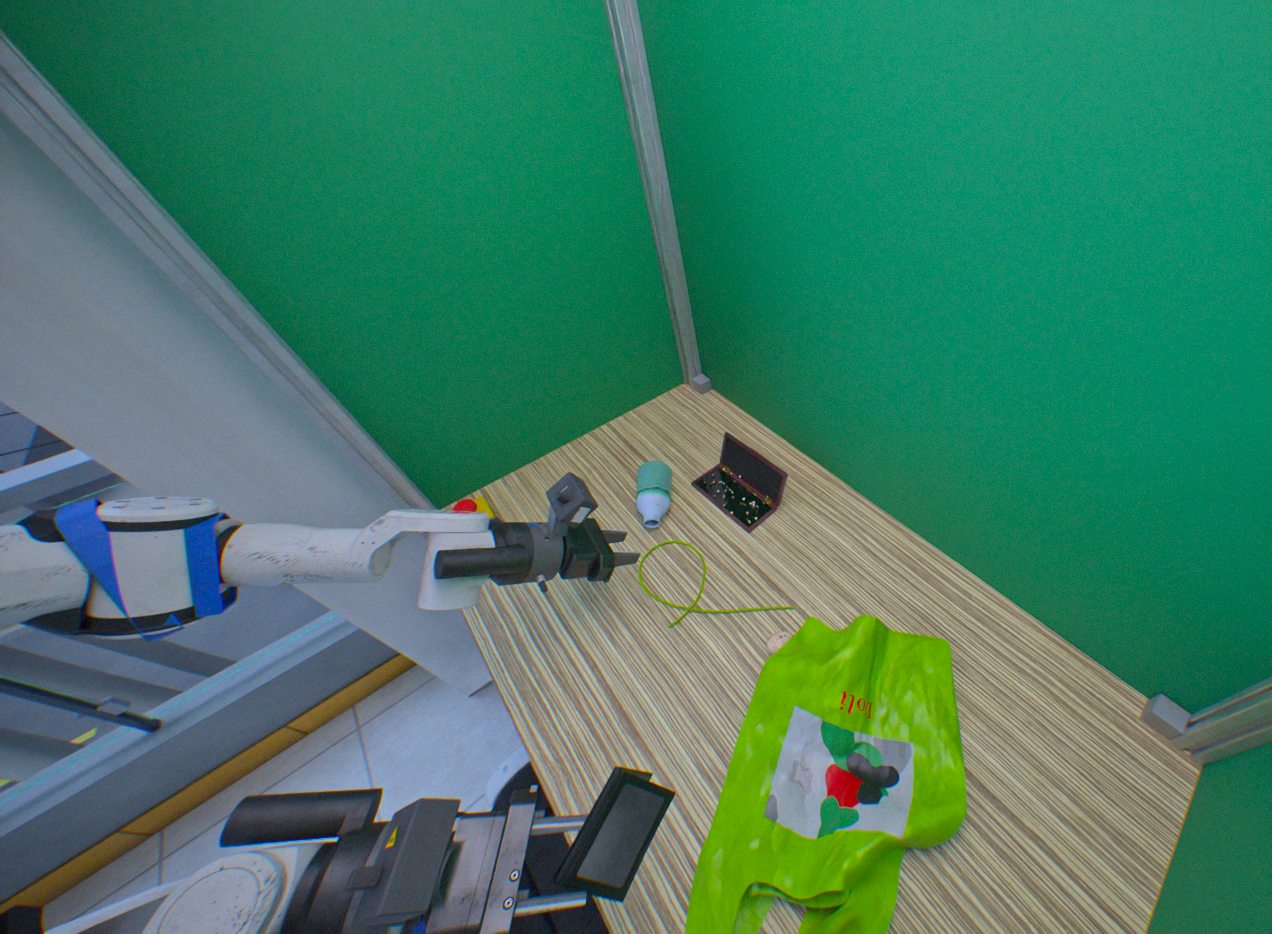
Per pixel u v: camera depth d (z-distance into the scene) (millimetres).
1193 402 459
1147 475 527
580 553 685
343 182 641
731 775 630
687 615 799
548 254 870
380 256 706
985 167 489
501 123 727
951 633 768
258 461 776
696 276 1026
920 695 683
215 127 547
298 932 348
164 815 1173
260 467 781
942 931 525
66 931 417
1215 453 467
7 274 535
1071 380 536
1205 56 343
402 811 363
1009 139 461
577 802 616
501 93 709
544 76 734
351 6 571
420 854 340
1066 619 731
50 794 1025
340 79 593
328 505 880
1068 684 708
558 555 659
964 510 776
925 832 538
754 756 640
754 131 695
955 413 685
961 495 763
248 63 540
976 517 763
